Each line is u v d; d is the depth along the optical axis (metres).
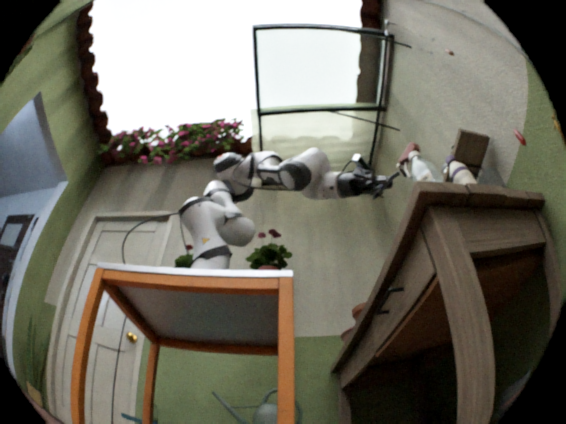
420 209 0.523
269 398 1.290
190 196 2.344
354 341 1.008
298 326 1.582
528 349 0.436
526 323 0.517
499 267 0.456
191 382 1.343
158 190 2.415
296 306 1.671
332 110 1.987
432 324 0.620
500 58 0.544
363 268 1.830
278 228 2.086
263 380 1.364
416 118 1.512
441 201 0.505
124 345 1.512
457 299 0.379
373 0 1.562
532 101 0.436
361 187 0.876
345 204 2.231
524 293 0.580
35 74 1.195
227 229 0.953
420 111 1.441
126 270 0.602
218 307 0.697
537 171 0.518
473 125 0.920
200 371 1.393
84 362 0.443
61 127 1.847
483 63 0.694
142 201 2.329
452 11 0.727
